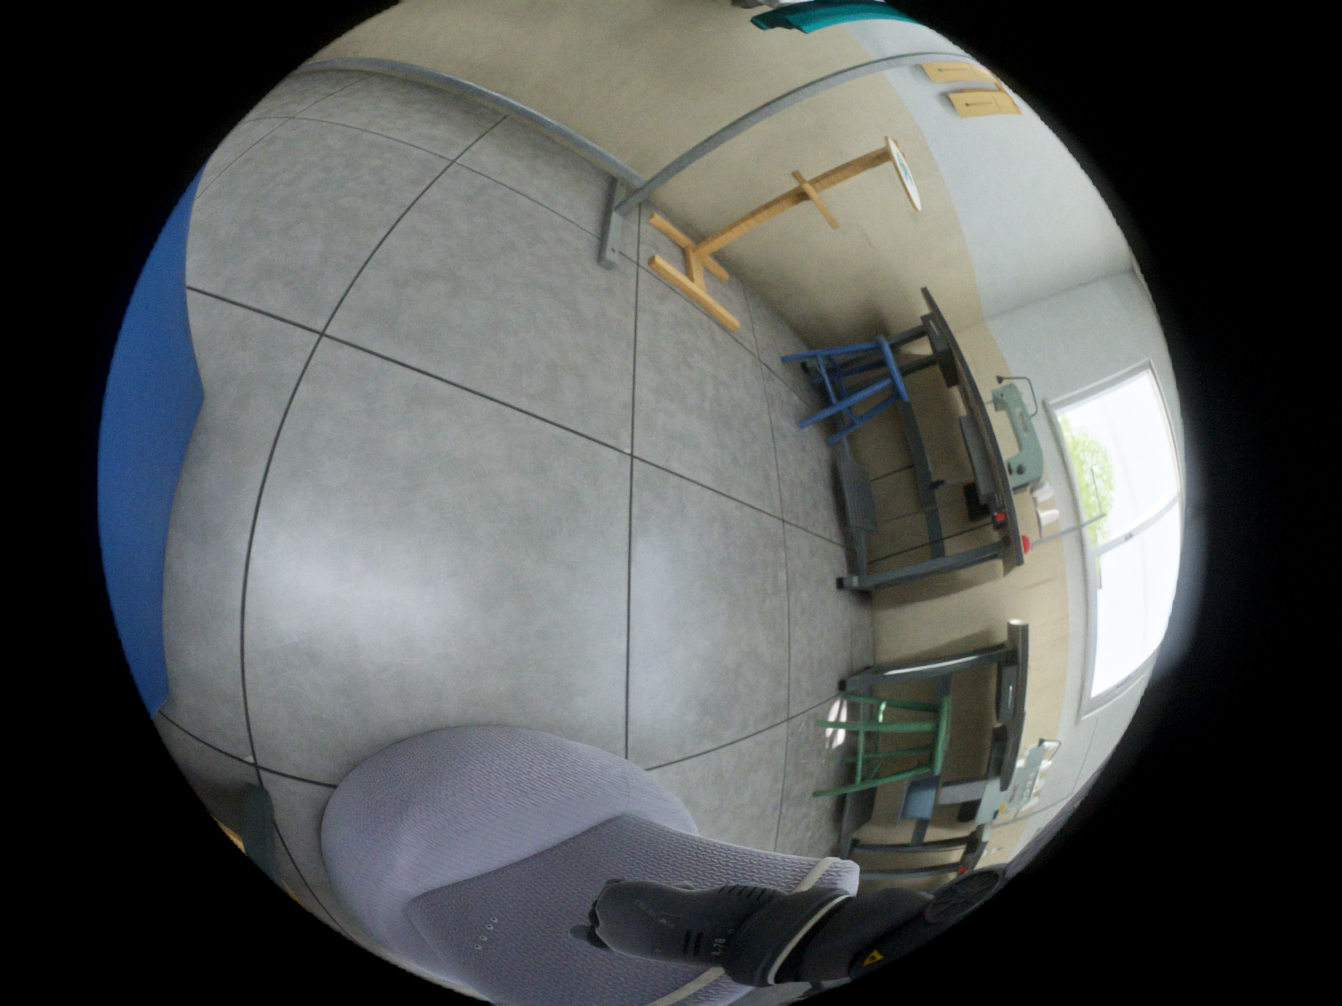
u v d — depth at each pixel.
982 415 1.021
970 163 0.673
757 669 0.896
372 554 0.415
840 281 1.504
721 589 0.873
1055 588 0.961
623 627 0.661
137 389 0.075
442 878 0.182
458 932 0.110
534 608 0.559
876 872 0.745
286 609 0.309
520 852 0.249
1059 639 0.858
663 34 0.533
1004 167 0.575
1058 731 0.633
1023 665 0.687
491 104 0.754
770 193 1.139
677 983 0.067
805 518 1.298
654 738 0.630
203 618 0.207
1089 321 0.837
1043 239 0.778
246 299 0.301
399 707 0.374
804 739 0.988
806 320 1.780
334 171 0.403
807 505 1.338
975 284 1.267
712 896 0.093
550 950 0.109
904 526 1.693
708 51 0.590
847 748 1.222
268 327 0.337
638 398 0.849
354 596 0.382
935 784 0.797
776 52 0.545
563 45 0.562
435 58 0.482
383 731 0.345
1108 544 0.756
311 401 0.388
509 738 0.391
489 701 0.463
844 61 0.495
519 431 0.623
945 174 0.793
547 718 0.512
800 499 1.305
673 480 0.855
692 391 1.004
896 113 0.631
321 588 0.352
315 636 0.327
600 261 0.882
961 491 1.490
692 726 0.700
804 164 0.983
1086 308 0.838
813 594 1.211
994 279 1.183
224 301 0.267
